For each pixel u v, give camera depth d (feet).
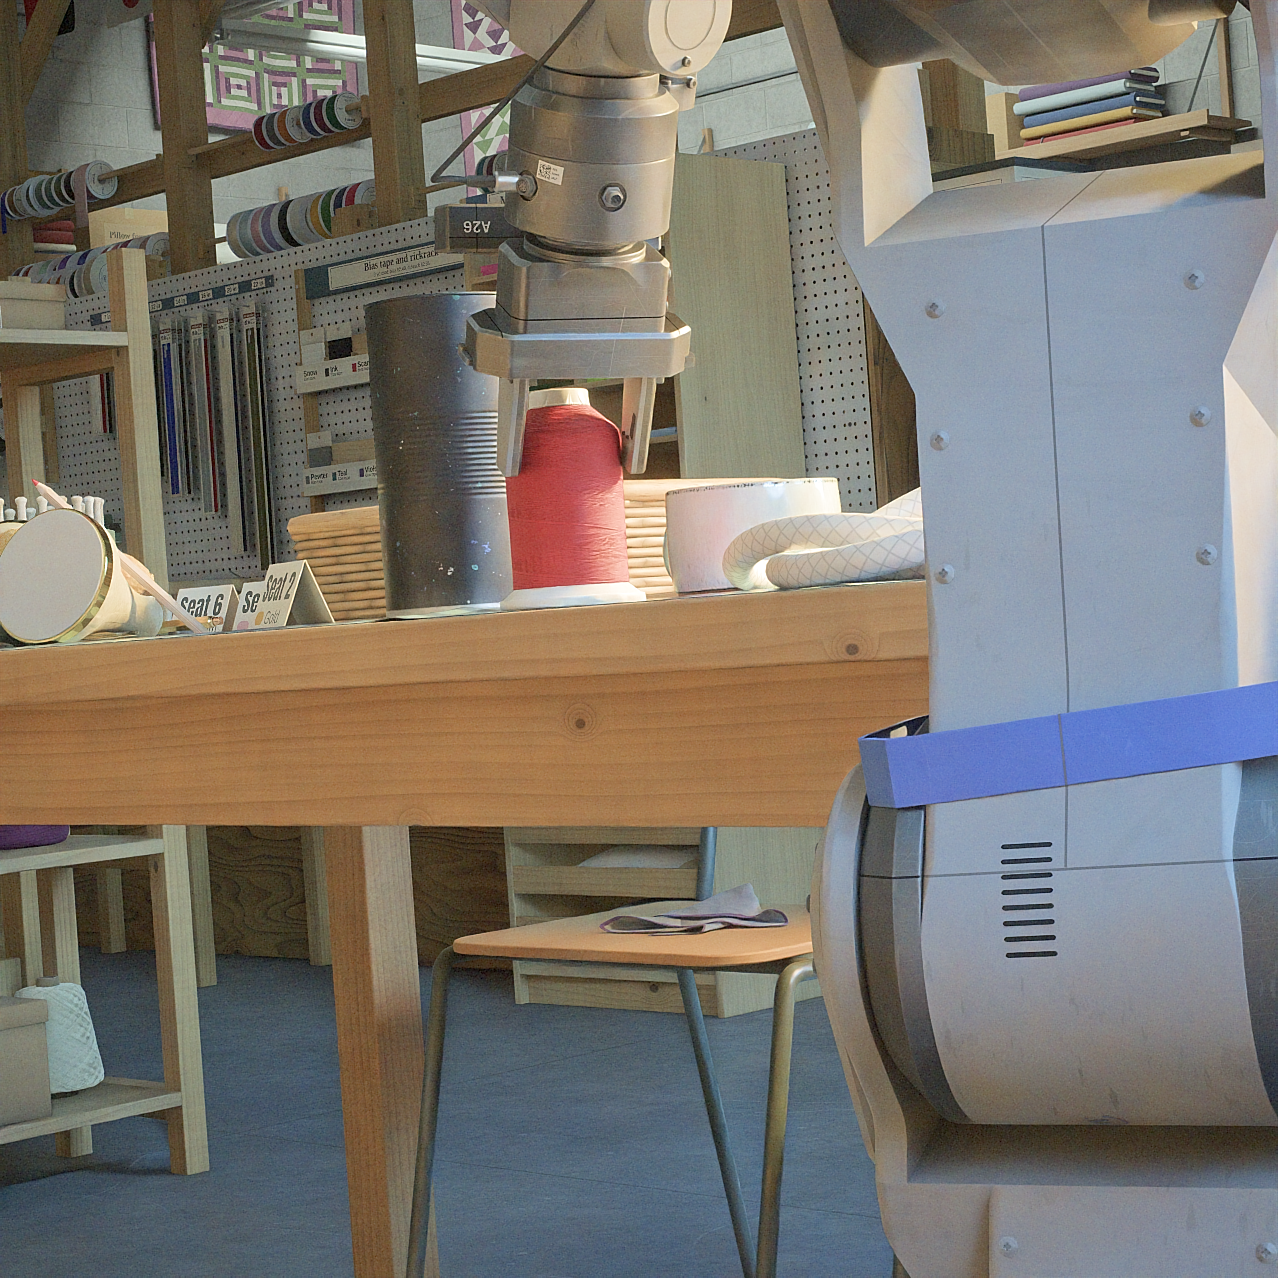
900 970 2.927
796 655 4.346
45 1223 11.900
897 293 3.041
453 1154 12.827
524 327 4.742
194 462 21.772
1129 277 2.941
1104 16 2.882
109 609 6.637
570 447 4.913
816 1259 10.257
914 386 3.024
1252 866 2.792
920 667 4.414
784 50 42.863
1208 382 2.898
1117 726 2.868
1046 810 2.892
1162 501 2.906
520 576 4.962
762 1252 7.702
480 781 5.161
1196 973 2.807
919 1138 3.175
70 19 25.280
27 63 25.468
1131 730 2.863
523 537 4.947
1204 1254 2.976
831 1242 10.515
